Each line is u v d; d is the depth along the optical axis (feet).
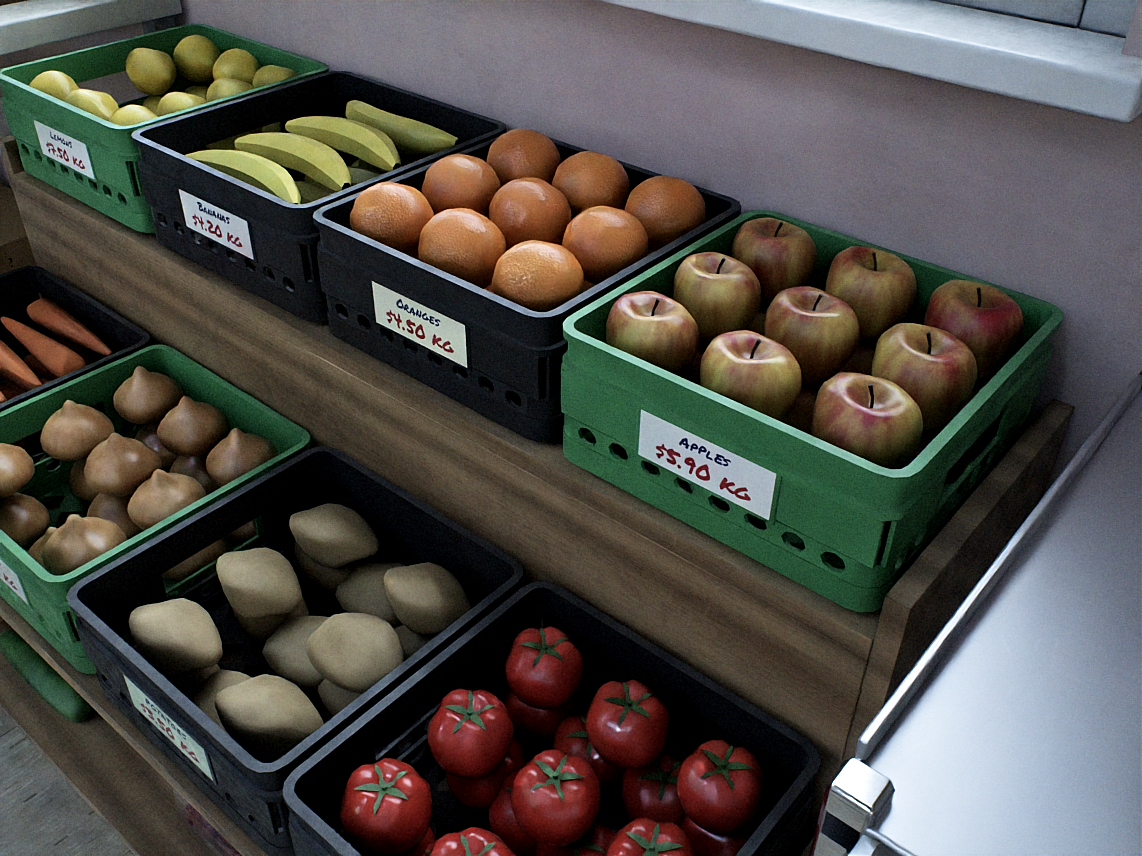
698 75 3.137
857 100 2.846
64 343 4.277
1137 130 2.434
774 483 2.327
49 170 4.091
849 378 2.310
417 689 2.702
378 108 4.049
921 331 2.488
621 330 2.544
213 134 3.794
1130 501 2.144
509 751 2.772
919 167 2.816
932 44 2.486
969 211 2.780
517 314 2.639
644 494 2.634
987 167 2.698
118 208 3.846
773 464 2.303
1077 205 2.595
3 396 3.831
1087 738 1.673
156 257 3.769
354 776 2.483
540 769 2.504
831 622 2.373
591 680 3.135
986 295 2.654
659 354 2.512
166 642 2.876
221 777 2.688
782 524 2.373
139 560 3.068
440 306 2.838
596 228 2.879
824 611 2.384
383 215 2.991
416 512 3.256
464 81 3.785
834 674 2.442
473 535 3.135
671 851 2.335
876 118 2.834
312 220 3.154
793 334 2.555
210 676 3.006
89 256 4.150
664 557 2.656
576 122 3.528
